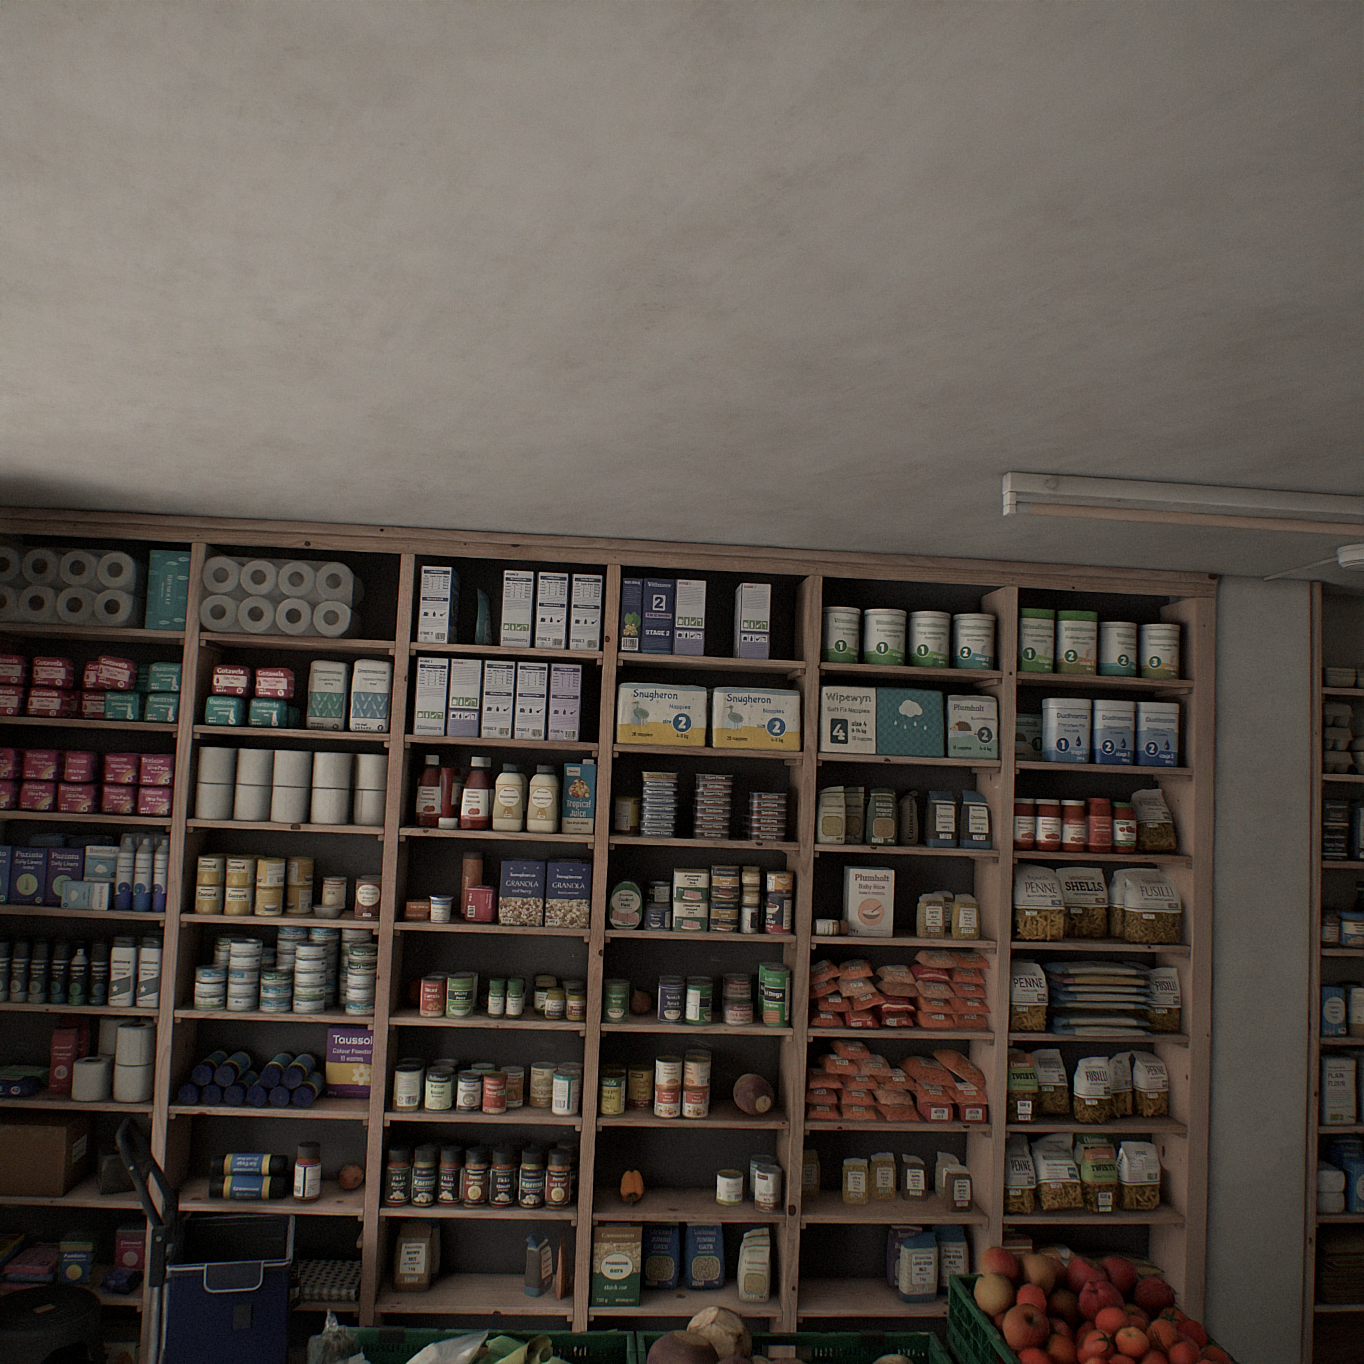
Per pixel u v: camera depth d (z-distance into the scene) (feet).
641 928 11.162
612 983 11.000
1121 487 8.298
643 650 11.239
